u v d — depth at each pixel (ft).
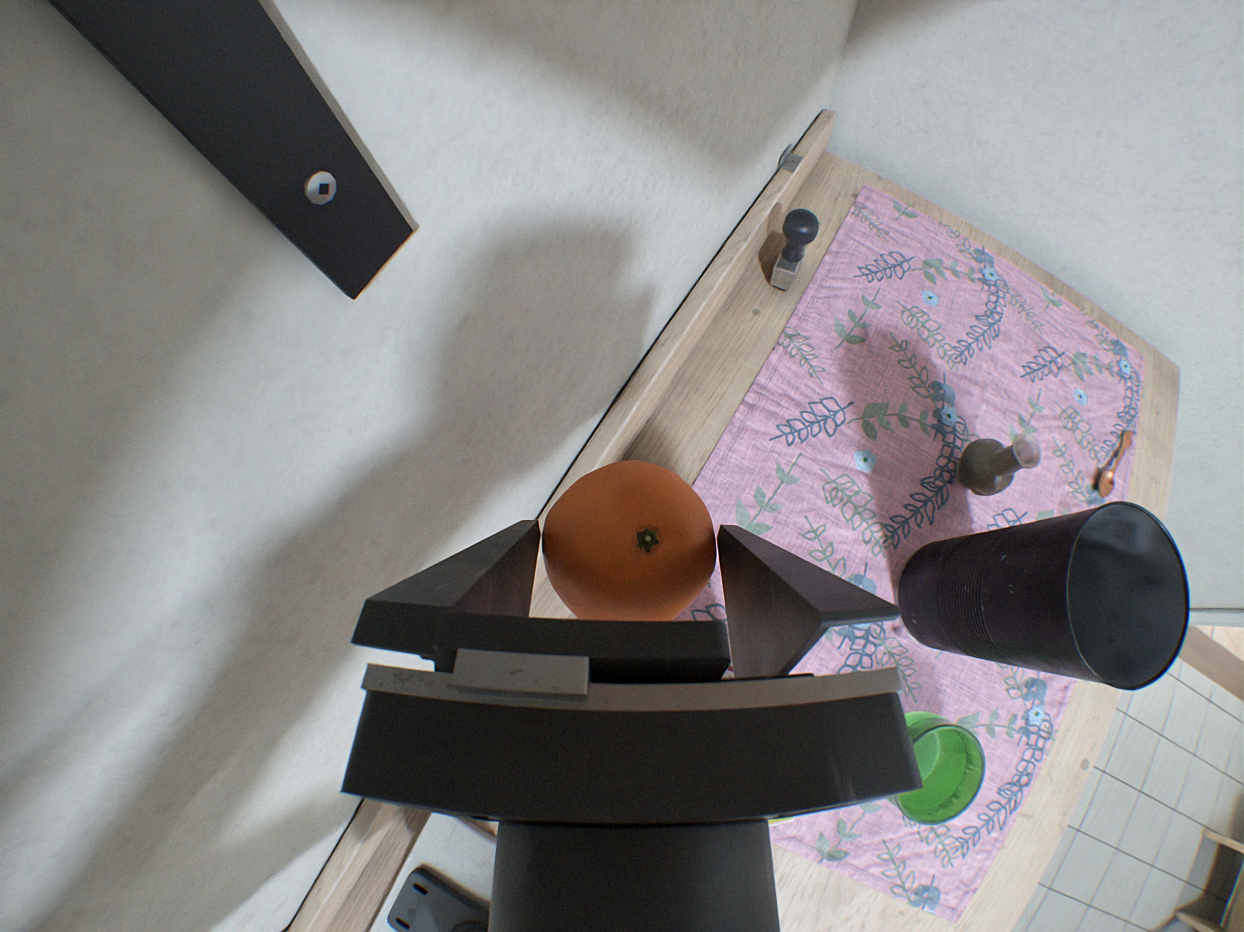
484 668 0.226
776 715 0.229
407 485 0.589
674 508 0.554
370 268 0.347
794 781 0.203
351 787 0.182
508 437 0.794
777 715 0.229
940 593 0.958
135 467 0.238
